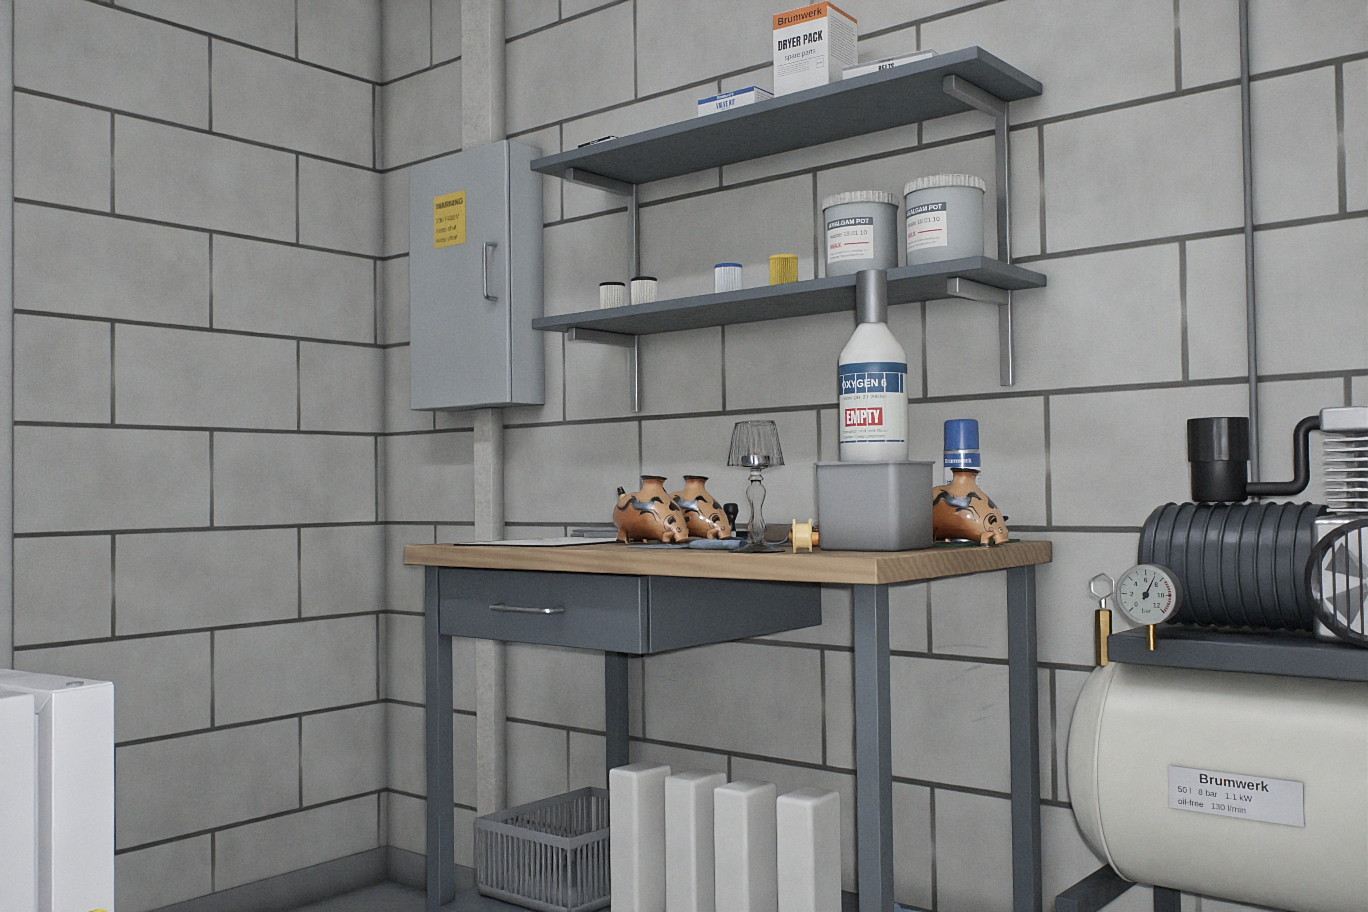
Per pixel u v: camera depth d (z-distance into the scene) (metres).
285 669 2.955
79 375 2.602
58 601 2.556
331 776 3.045
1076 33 2.041
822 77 2.152
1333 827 1.399
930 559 1.738
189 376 2.789
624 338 2.601
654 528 2.116
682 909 1.991
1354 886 1.406
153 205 2.736
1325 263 1.801
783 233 2.408
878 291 1.845
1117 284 1.994
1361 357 1.770
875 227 2.094
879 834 1.653
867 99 2.088
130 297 2.690
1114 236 1.998
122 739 2.650
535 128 2.851
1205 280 1.907
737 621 2.110
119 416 2.664
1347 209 1.784
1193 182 1.920
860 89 2.035
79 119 2.616
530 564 2.039
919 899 2.206
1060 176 2.056
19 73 2.525
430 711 2.242
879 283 1.846
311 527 3.020
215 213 2.849
